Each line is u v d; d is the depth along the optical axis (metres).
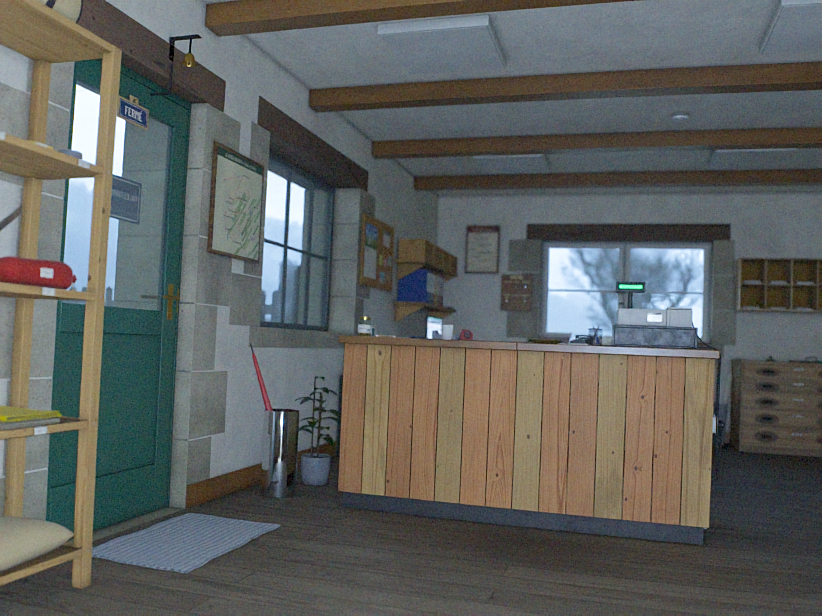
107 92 2.525
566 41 3.996
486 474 3.661
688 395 3.401
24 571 2.207
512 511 3.633
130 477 3.393
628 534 3.472
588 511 3.501
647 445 3.441
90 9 2.895
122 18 3.085
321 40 4.129
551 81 4.492
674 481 3.398
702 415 3.379
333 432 5.557
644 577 2.854
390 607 2.428
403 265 6.957
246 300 4.215
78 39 2.423
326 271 5.954
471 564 2.950
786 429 6.621
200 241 3.738
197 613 2.290
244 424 4.237
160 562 2.771
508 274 8.100
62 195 2.799
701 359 3.393
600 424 3.507
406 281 6.971
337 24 3.633
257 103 4.269
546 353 3.597
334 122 5.396
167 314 3.639
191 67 3.596
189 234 3.739
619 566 2.993
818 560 3.156
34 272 2.239
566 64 4.325
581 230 7.893
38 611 2.225
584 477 3.515
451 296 8.270
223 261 3.960
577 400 3.543
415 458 3.757
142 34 3.219
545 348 3.570
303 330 4.975
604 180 6.911
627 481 3.458
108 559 2.778
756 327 7.353
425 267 7.291
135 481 3.429
